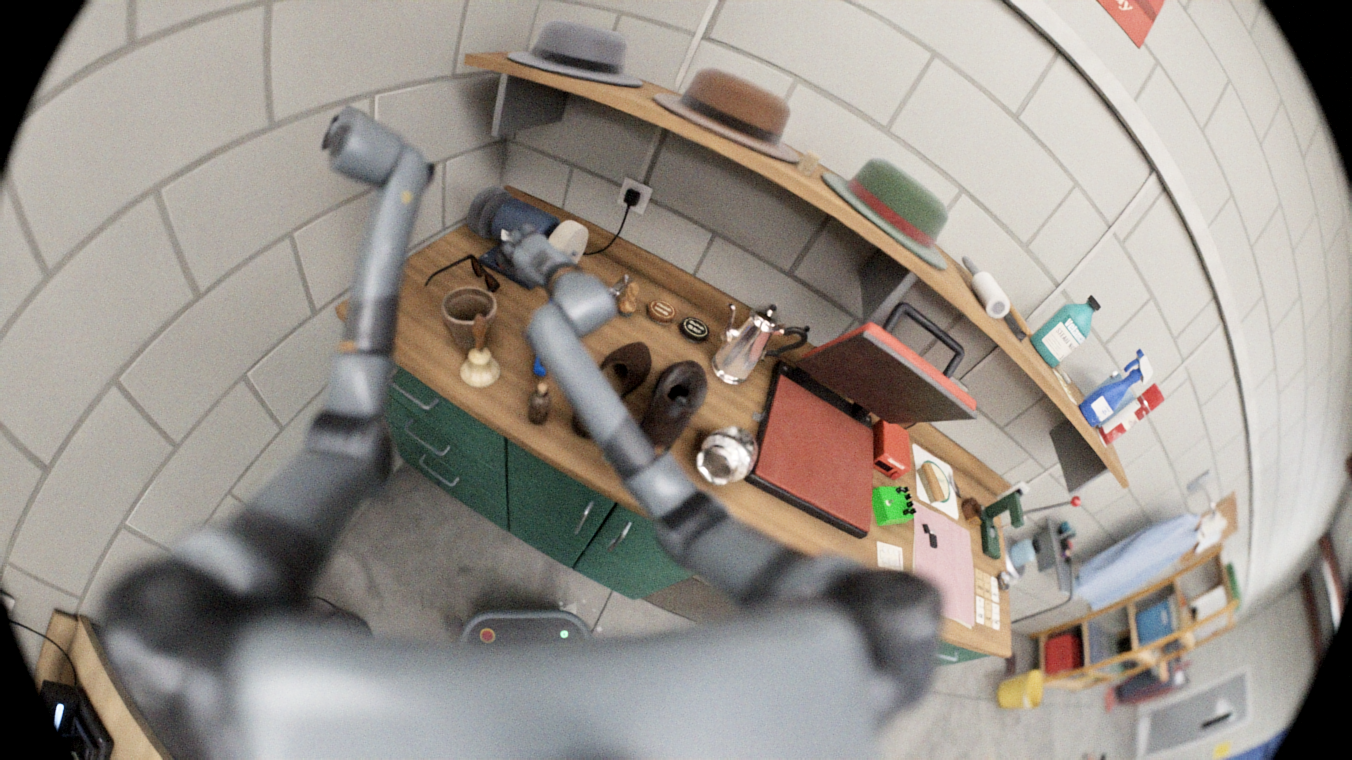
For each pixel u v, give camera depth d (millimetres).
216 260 337
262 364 535
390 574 1083
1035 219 610
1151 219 416
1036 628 1792
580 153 935
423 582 1122
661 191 945
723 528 406
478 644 116
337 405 309
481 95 743
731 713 112
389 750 65
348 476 262
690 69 704
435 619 1062
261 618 91
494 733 84
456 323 672
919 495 993
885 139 667
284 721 51
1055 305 702
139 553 221
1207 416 515
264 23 175
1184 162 267
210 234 303
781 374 1030
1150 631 930
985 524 1001
